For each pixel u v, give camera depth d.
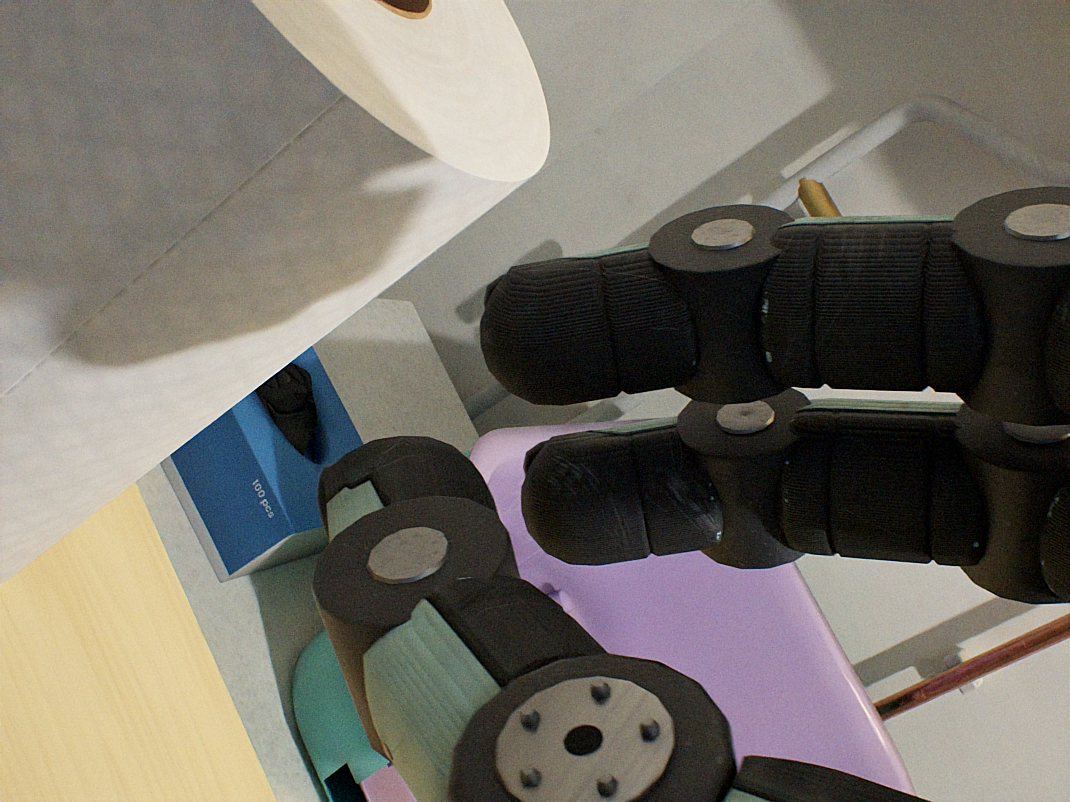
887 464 0.177
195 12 0.204
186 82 0.211
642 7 1.086
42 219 0.228
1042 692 1.080
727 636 1.073
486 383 1.339
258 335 0.260
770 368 0.172
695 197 1.220
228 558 0.840
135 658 0.416
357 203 0.232
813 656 1.046
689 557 1.089
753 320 0.170
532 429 0.817
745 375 0.174
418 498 0.159
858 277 0.162
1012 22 1.078
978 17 1.091
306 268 0.244
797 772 0.111
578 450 0.192
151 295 0.240
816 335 0.165
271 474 0.825
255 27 0.204
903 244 0.162
